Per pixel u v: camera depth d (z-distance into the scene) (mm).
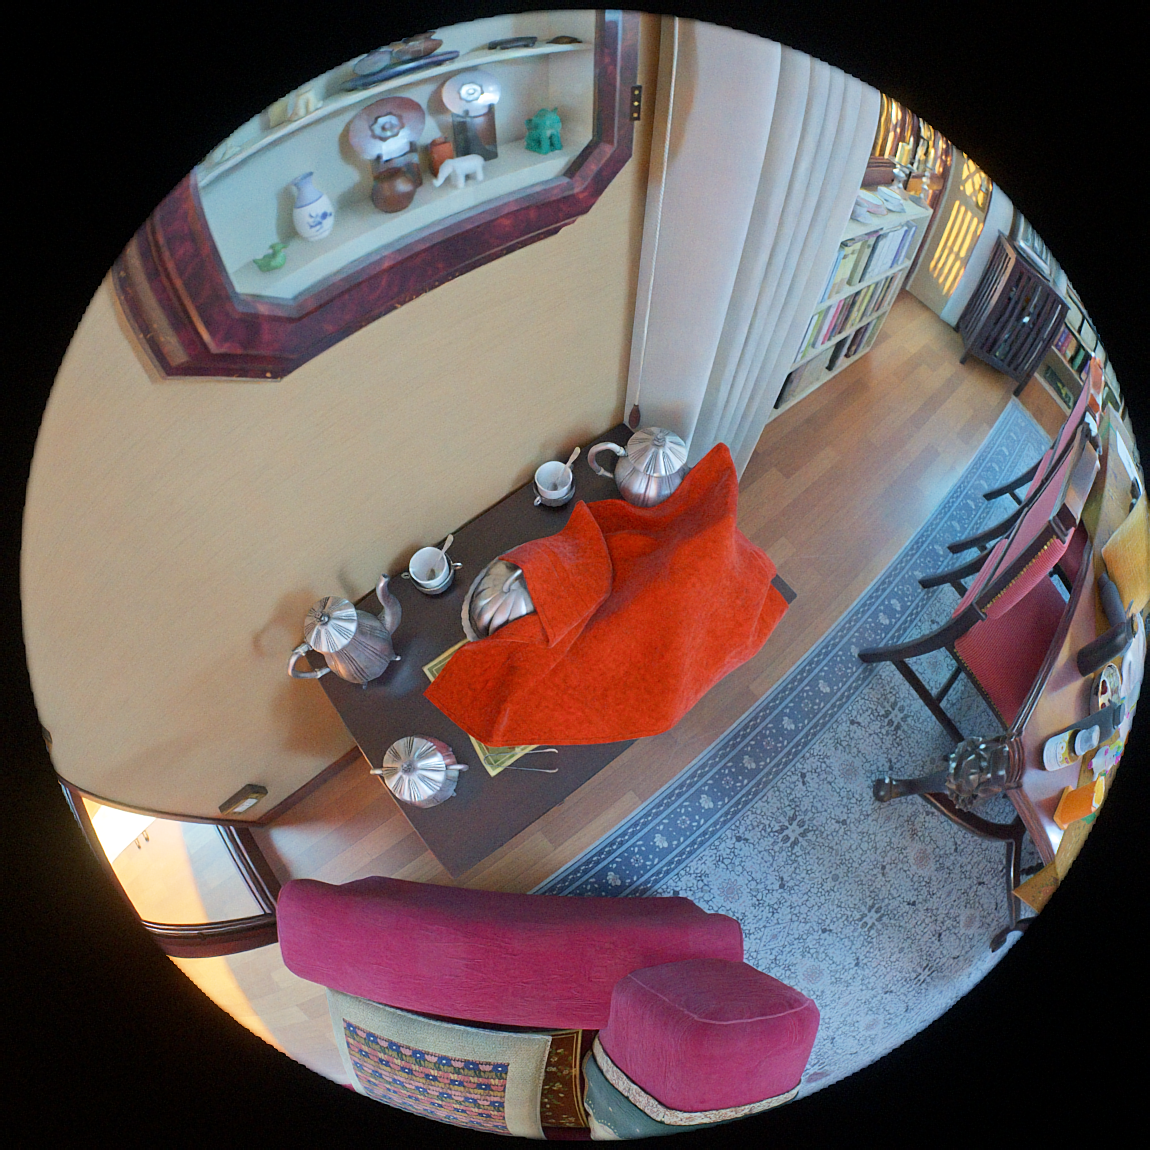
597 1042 748
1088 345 1642
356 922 782
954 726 1345
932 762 1448
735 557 821
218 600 646
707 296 678
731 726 1517
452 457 800
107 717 578
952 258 1996
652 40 357
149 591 531
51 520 330
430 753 701
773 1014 502
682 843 1381
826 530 1774
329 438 601
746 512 1795
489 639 796
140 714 647
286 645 843
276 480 586
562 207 414
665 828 1399
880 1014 1083
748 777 1453
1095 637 801
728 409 1044
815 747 1483
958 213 1729
